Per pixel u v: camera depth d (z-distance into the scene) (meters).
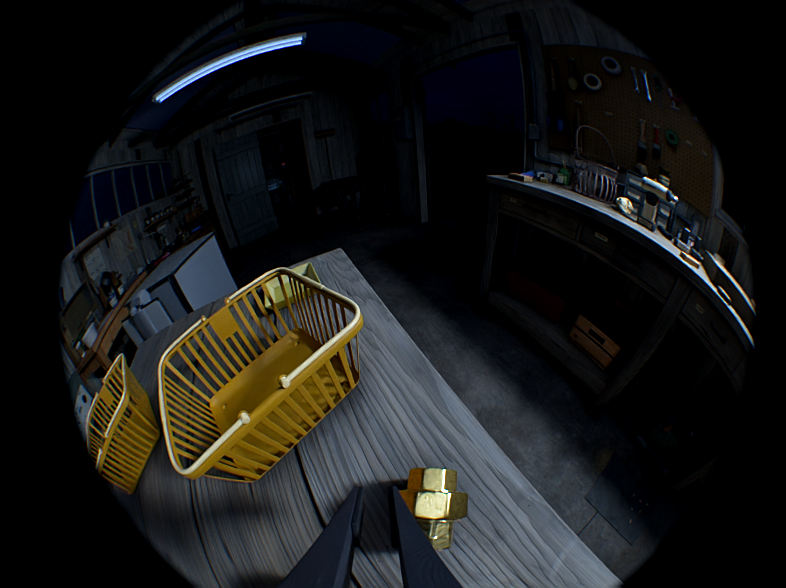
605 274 1.039
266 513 0.095
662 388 0.693
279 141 4.183
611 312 0.960
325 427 0.161
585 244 0.661
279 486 0.116
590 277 1.157
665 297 0.386
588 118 0.636
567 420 0.826
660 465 0.362
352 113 3.012
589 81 0.444
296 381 0.108
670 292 0.362
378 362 0.211
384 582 0.063
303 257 2.439
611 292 1.030
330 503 0.111
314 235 3.003
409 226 2.864
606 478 0.517
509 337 1.296
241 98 1.434
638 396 0.767
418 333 1.392
